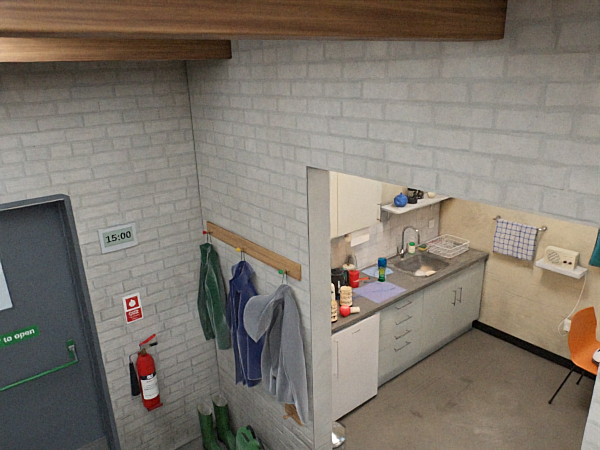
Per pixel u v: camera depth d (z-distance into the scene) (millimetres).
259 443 3138
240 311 2789
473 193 1507
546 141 1292
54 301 2883
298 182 2232
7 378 2819
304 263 2351
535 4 1234
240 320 2803
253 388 3172
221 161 2785
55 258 2826
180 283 3205
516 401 3893
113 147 2707
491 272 4675
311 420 2661
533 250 4226
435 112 1549
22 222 2666
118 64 2615
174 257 3127
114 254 2862
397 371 4270
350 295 3653
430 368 4352
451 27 1157
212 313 3174
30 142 2435
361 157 1866
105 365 3002
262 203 2531
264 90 2276
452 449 3433
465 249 4688
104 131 2654
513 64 1314
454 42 1438
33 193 2502
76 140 2573
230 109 2570
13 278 2707
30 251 2729
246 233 2749
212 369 3562
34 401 2954
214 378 3597
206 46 2330
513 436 3532
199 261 3258
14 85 2332
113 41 2055
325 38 986
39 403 2977
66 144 2545
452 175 1554
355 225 3713
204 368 3512
